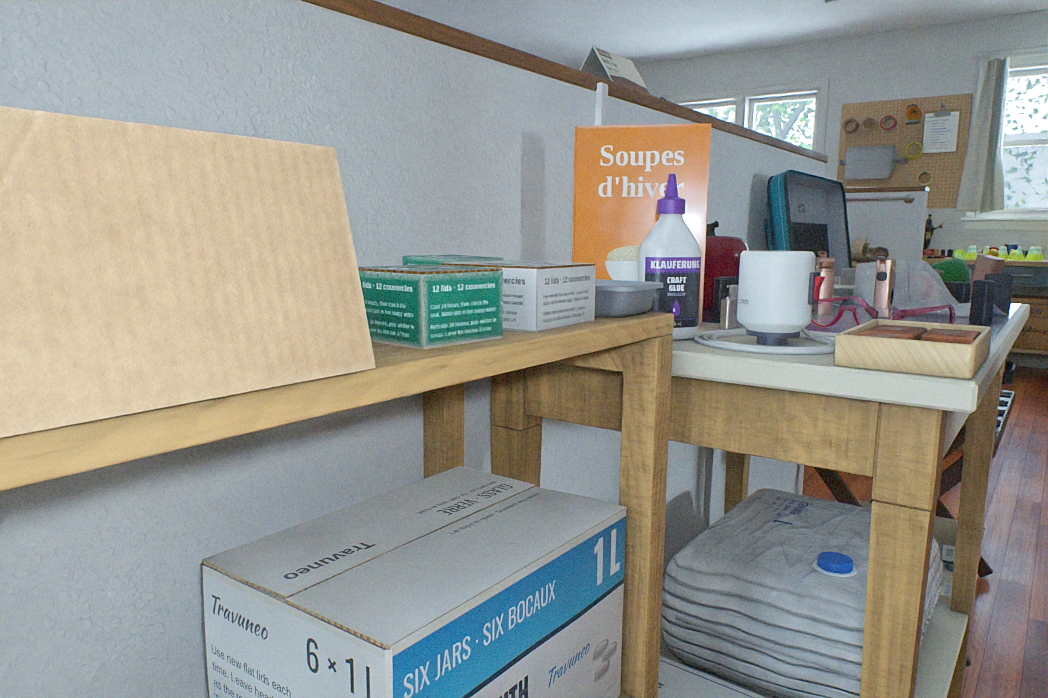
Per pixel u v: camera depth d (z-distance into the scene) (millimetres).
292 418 359
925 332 709
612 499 1284
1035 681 1511
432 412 848
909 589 664
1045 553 2127
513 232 983
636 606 722
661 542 727
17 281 264
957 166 5320
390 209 803
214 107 630
